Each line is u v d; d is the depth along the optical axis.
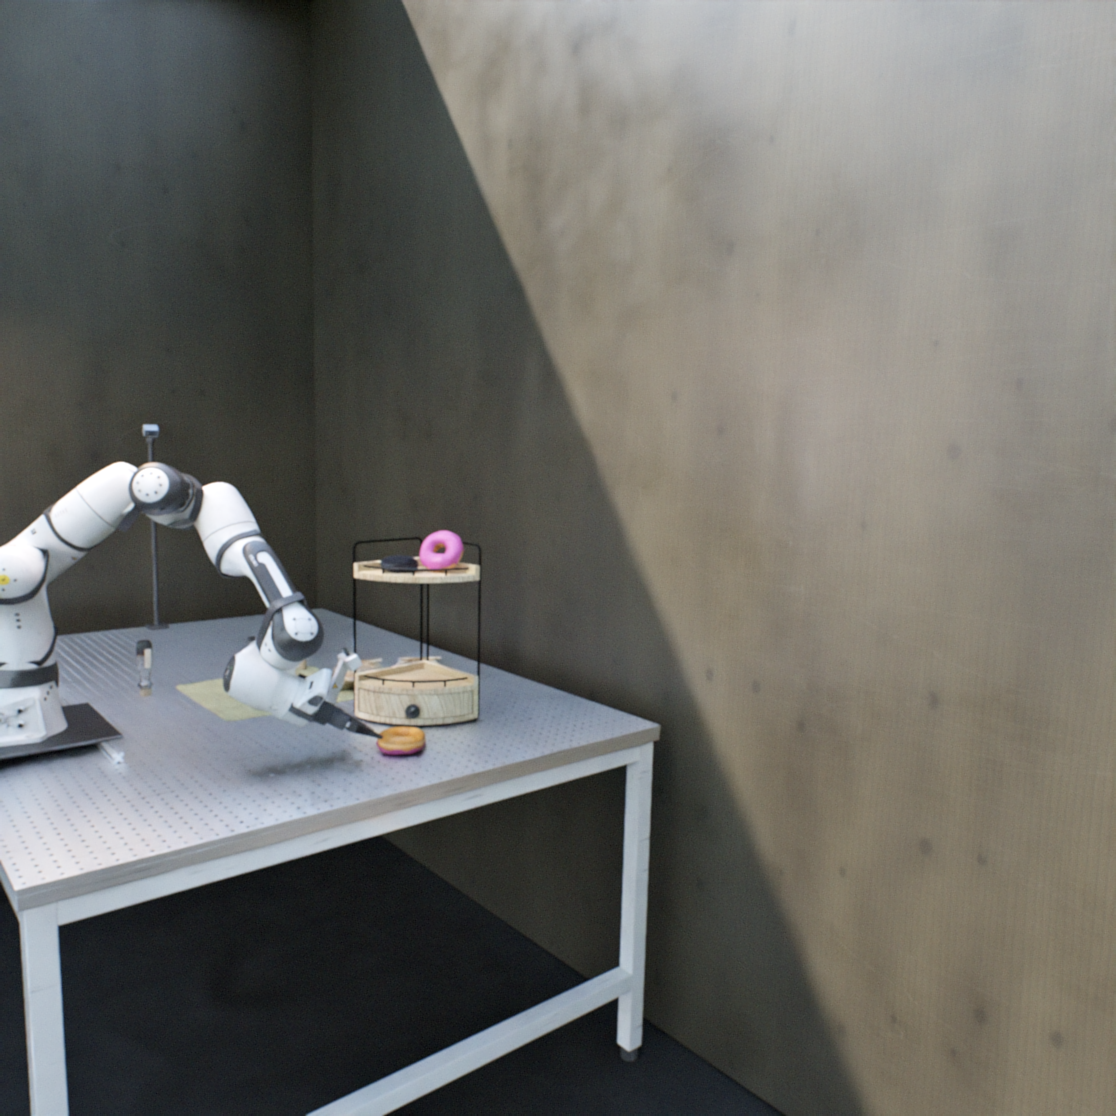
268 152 3.352
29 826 1.482
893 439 1.711
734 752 2.058
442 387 2.876
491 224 2.624
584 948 2.516
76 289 3.004
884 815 1.778
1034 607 1.535
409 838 3.229
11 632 1.794
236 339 3.357
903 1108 1.787
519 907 2.741
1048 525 1.509
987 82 1.536
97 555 3.139
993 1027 1.637
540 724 2.083
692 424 2.090
